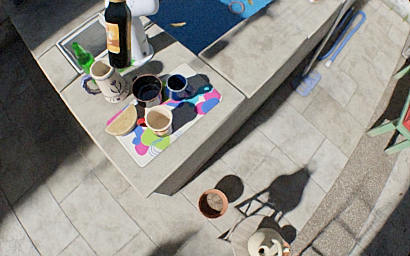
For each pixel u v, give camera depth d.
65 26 0.948
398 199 1.571
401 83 2.016
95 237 1.420
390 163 1.686
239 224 1.116
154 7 0.633
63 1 1.017
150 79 0.804
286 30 0.976
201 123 0.795
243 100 0.837
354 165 1.673
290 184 1.608
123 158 0.740
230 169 1.636
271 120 1.786
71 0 1.019
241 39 0.940
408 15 2.313
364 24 2.305
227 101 0.829
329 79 1.962
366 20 2.339
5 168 1.545
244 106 1.064
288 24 0.992
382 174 1.649
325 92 1.907
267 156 1.683
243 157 1.671
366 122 1.820
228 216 1.517
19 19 0.975
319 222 1.509
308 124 1.787
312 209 1.544
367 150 1.723
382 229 1.482
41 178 1.543
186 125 0.786
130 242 1.425
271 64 0.899
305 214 1.530
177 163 0.742
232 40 0.935
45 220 1.431
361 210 1.540
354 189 1.601
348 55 2.091
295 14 1.022
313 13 1.037
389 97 1.936
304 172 1.646
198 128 0.788
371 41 2.206
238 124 1.466
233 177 1.616
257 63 0.897
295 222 1.509
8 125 1.680
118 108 0.804
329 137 1.753
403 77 2.050
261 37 0.950
